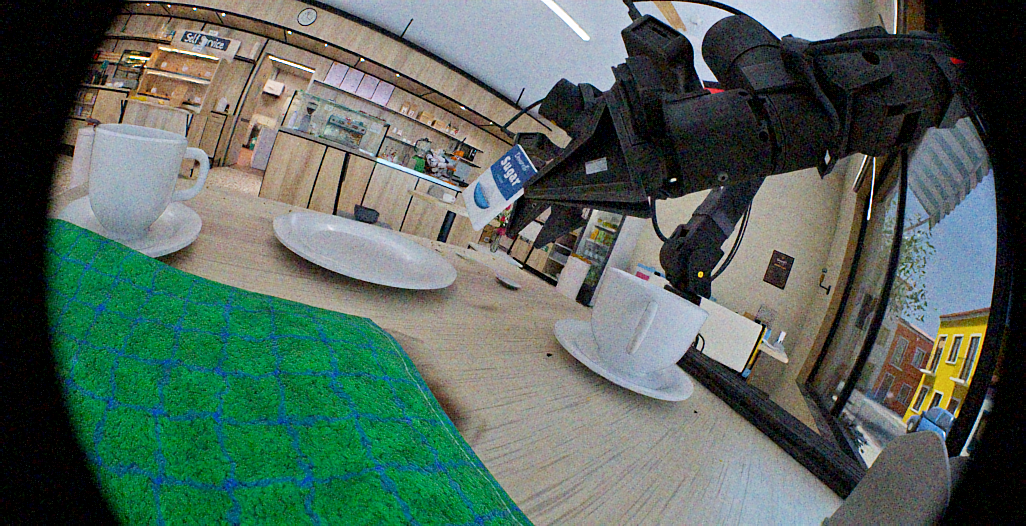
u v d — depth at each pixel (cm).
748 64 12.6
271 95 699.0
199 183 12.0
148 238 8.2
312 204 277.1
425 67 427.9
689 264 36.6
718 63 15.1
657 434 16.8
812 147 11.2
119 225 5.3
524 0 261.1
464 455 7.6
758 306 328.0
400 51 388.9
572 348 22.5
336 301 17.4
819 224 276.8
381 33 337.9
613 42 290.3
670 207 440.3
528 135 40.7
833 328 167.0
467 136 613.3
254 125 670.1
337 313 12.1
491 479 7.3
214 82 169.6
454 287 31.2
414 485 5.2
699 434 18.2
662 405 21.5
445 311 24.1
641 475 12.3
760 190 342.5
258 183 333.9
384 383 8.2
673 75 15.7
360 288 20.9
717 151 13.4
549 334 28.8
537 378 19.3
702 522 9.2
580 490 10.4
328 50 337.6
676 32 14.2
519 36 348.8
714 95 13.4
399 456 5.8
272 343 6.7
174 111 131.5
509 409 14.7
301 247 18.7
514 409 14.9
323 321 9.3
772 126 11.7
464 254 50.6
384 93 465.8
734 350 74.4
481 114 531.3
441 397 13.4
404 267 28.0
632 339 19.3
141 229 7.4
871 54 5.7
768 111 11.5
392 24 379.2
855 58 6.6
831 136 10.2
